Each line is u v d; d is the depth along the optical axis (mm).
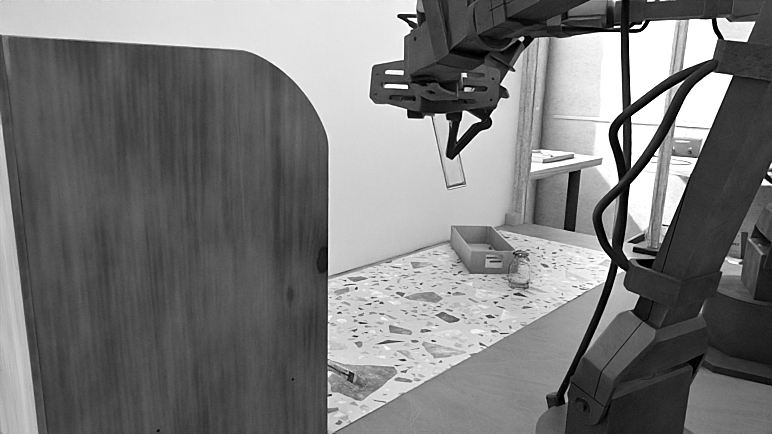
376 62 1021
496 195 1391
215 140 414
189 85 394
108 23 686
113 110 364
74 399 379
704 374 703
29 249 346
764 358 712
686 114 2535
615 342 372
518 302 919
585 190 2880
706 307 767
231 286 444
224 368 453
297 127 459
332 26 935
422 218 1194
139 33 714
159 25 730
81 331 375
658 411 404
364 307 882
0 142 334
